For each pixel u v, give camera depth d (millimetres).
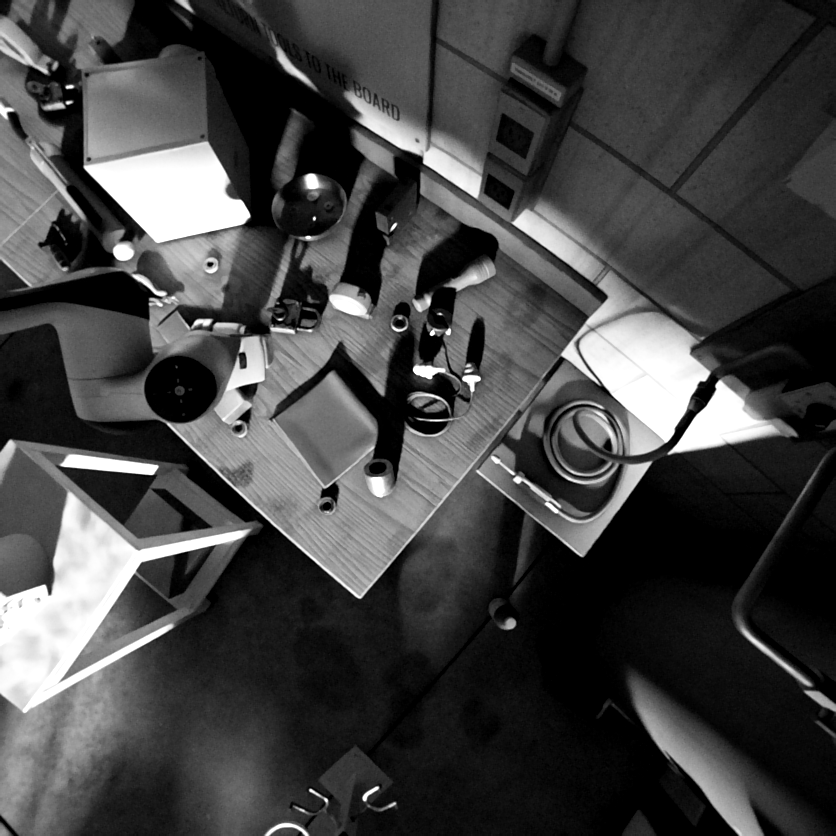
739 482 972
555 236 761
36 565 780
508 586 1622
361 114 825
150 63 681
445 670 1577
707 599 974
